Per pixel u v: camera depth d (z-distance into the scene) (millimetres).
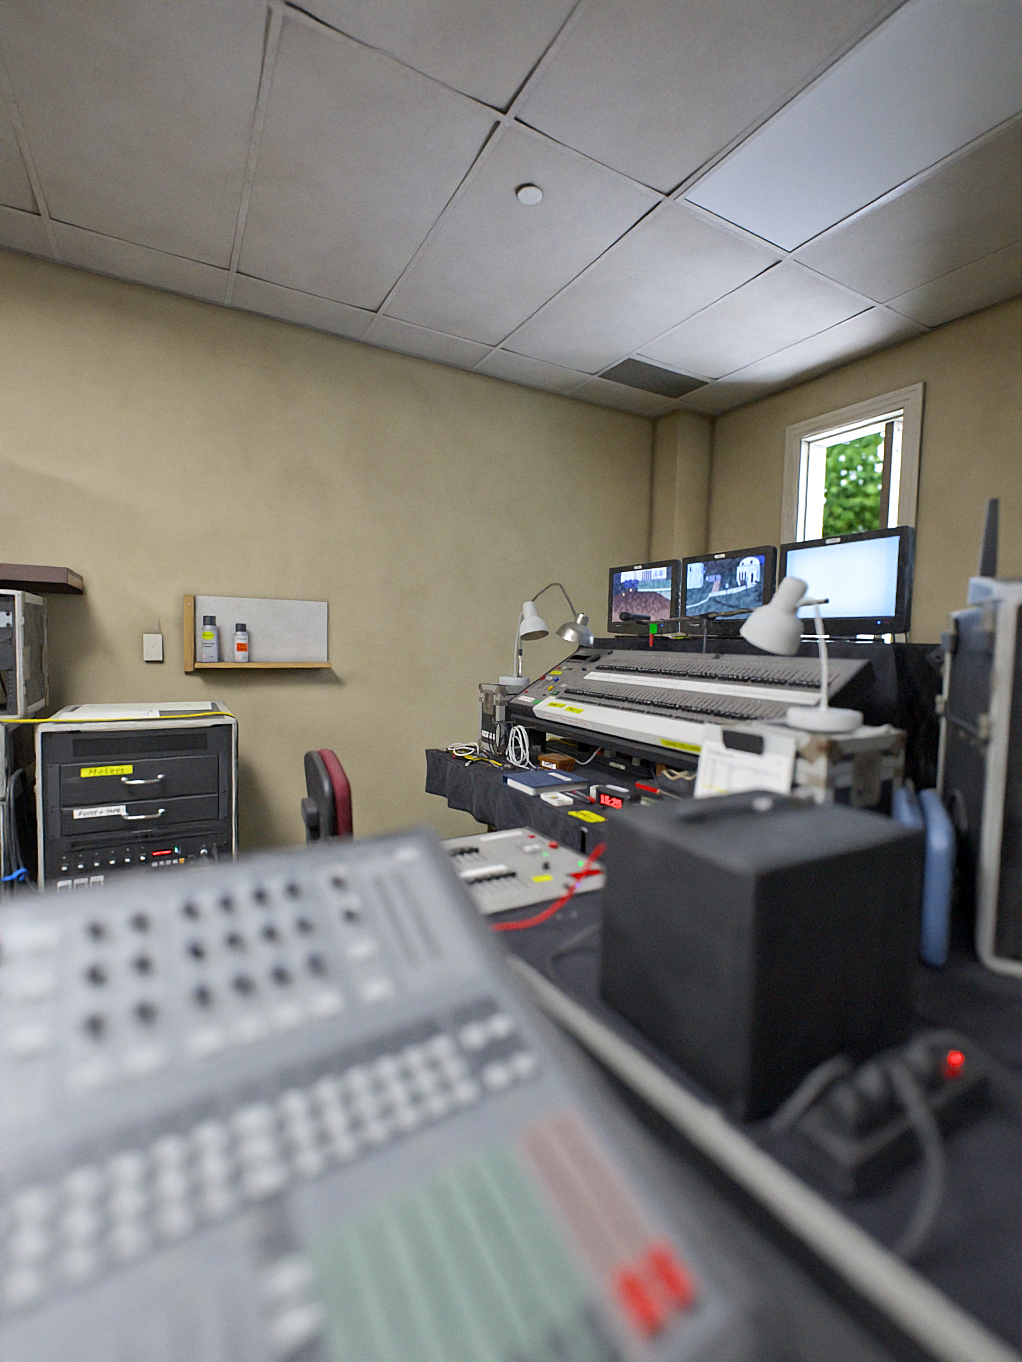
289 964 545
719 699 1779
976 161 1830
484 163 1884
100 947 514
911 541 1772
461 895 658
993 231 2132
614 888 796
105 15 1453
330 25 1469
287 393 2894
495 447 3445
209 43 1518
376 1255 366
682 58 1524
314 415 2960
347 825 1508
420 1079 474
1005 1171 577
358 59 1552
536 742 2583
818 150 1804
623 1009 782
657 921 726
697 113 1683
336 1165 409
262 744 2935
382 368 3107
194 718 2050
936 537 2806
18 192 2057
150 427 2634
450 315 2771
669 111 1678
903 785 1791
